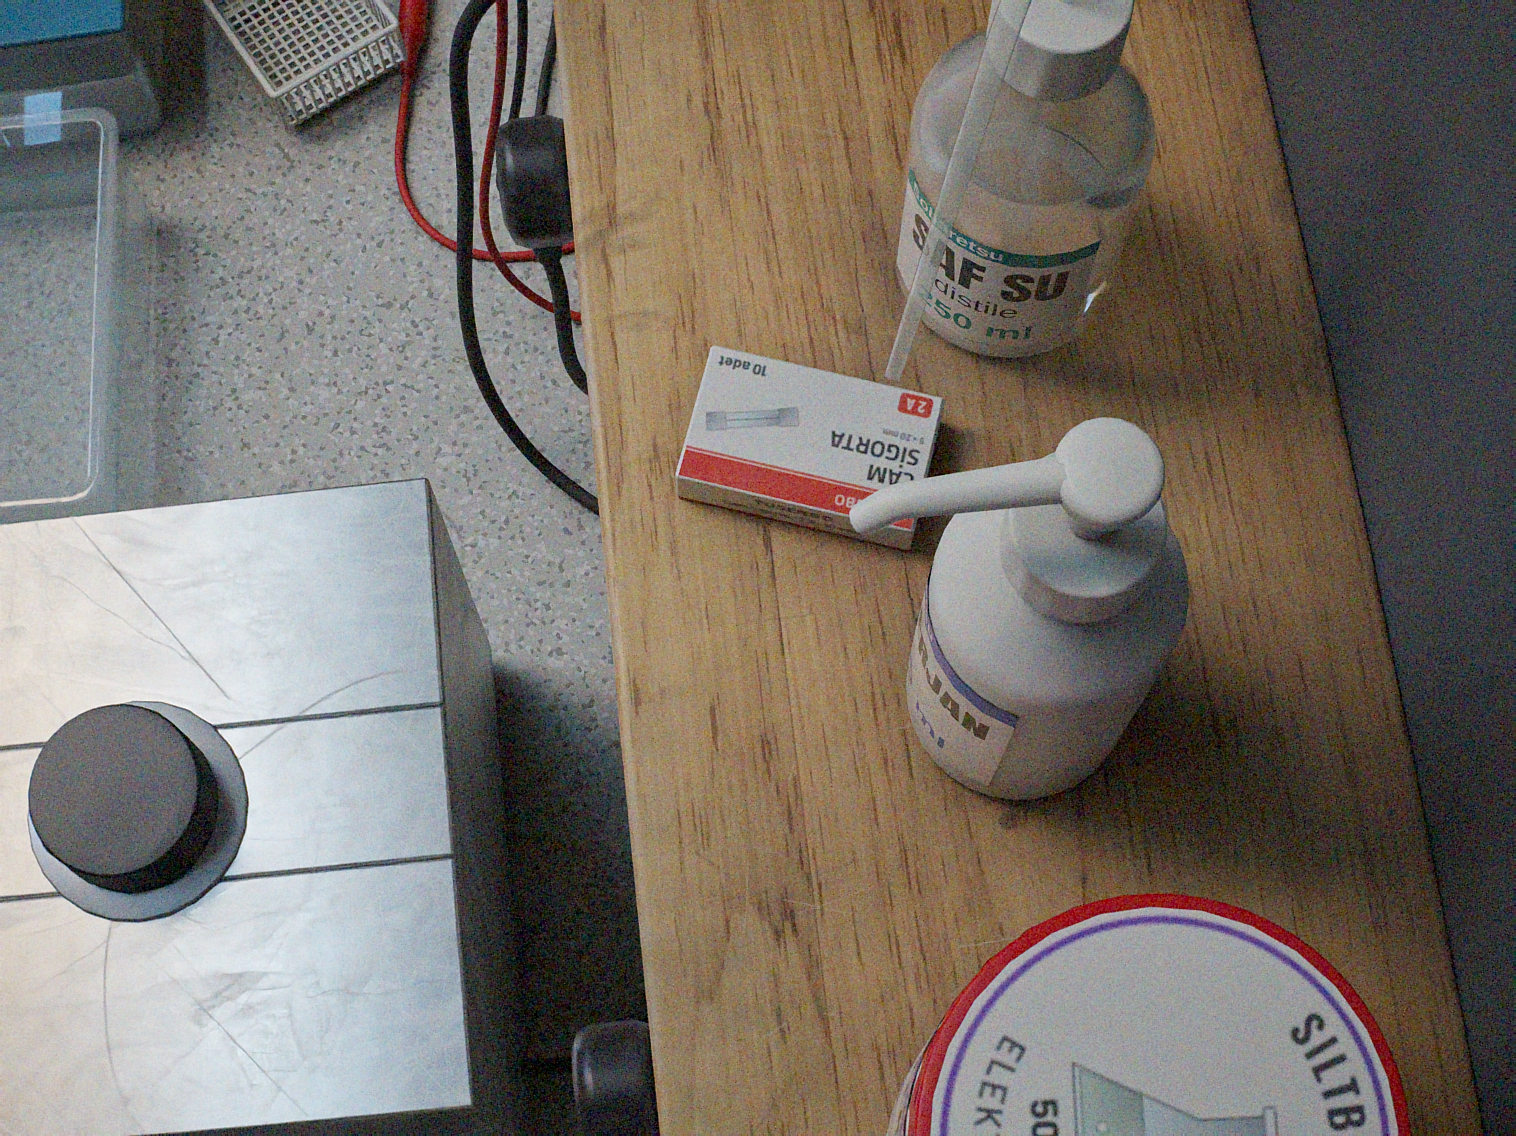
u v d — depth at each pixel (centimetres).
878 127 61.1
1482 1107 52.4
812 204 60.3
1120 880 54.2
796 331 59.0
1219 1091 42.2
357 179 96.6
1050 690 46.2
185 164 96.8
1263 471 57.8
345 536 70.1
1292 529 57.3
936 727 52.3
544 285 94.9
